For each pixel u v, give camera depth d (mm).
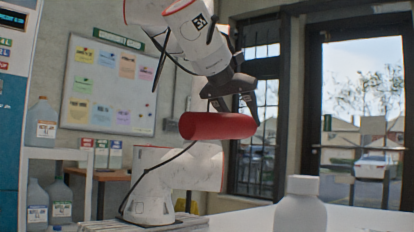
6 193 1258
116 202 2453
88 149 2169
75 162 2207
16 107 1297
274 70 2949
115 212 2444
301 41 2778
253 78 657
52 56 2071
